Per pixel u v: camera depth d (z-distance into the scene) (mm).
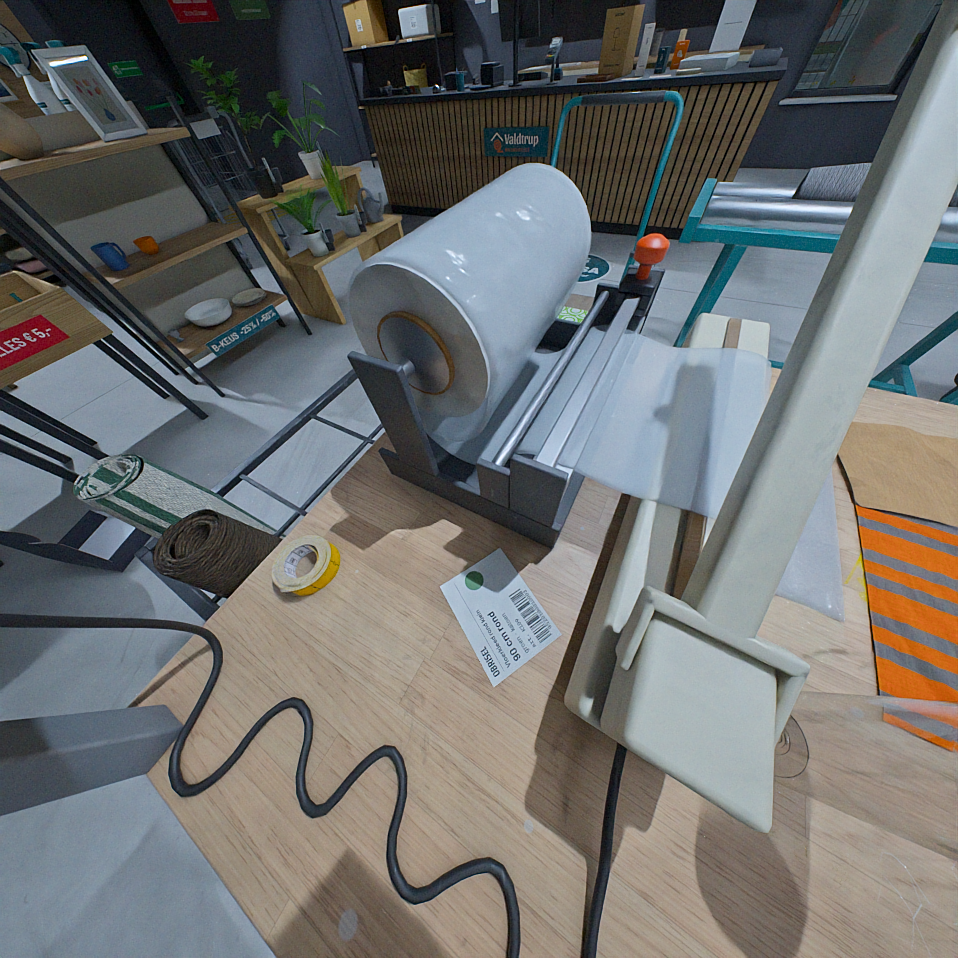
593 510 338
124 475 474
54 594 1270
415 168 3269
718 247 2561
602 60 2302
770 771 129
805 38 2932
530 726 238
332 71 4864
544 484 224
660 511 251
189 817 224
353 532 347
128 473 470
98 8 3130
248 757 241
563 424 250
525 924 185
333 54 4794
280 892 201
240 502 1461
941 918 175
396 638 281
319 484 1484
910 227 146
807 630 259
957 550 283
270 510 1421
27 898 793
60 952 739
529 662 262
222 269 1964
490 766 227
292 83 4500
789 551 147
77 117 1345
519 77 2716
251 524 678
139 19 3338
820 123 3229
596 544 316
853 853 190
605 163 2528
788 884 186
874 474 323
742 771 129
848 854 190
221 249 1923
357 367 228
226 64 3883
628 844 200
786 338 1819
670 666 152
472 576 307
